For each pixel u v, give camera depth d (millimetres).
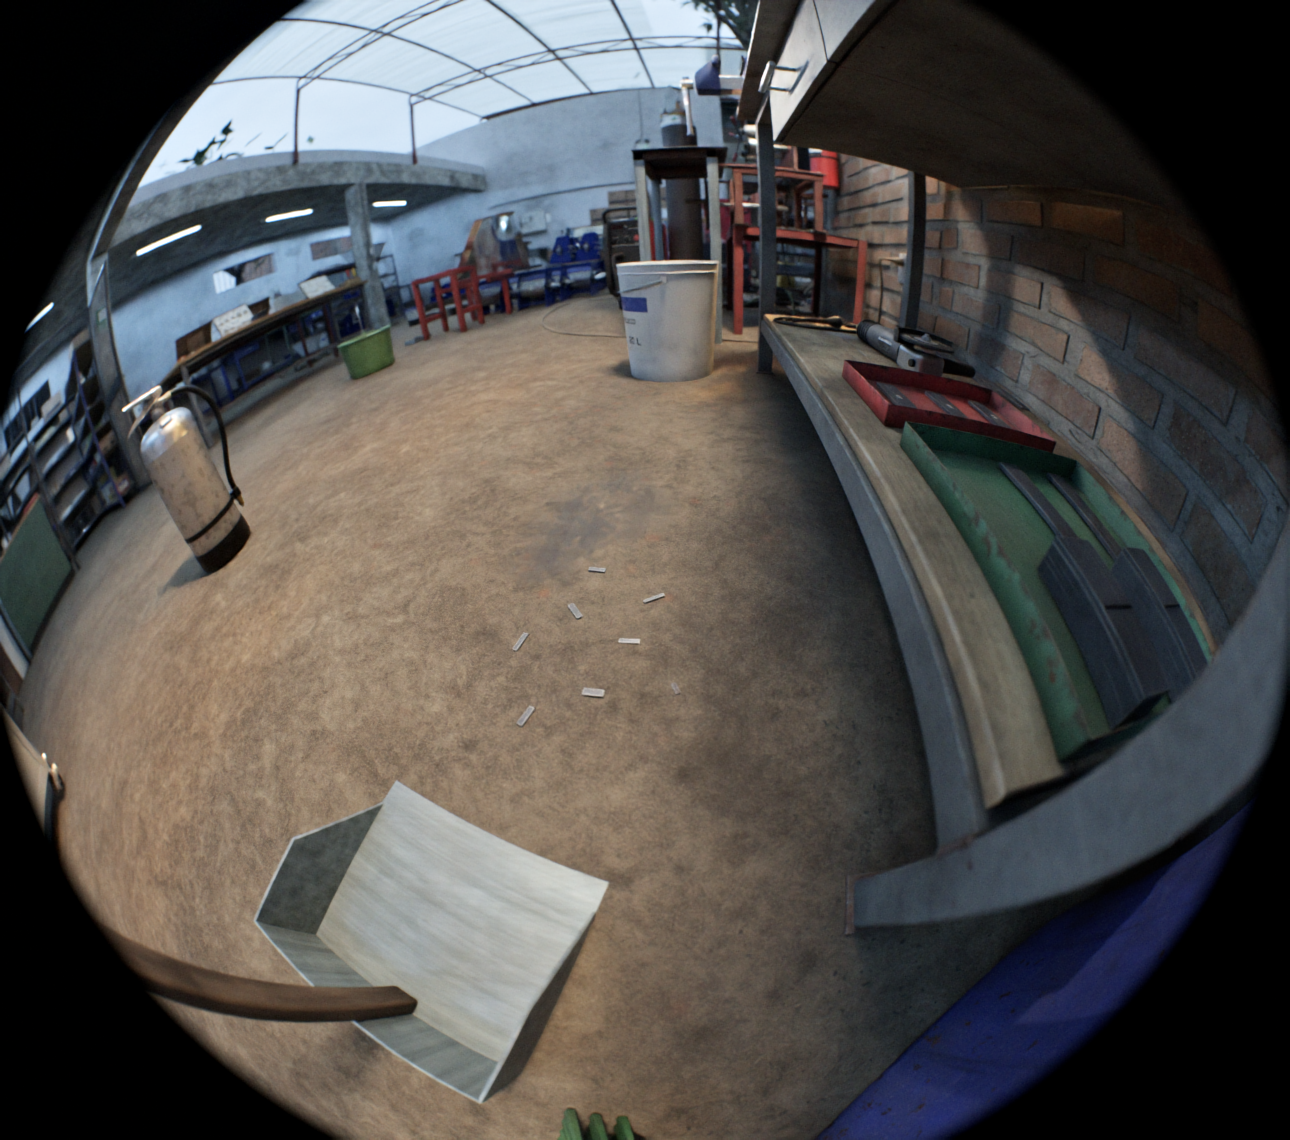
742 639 460
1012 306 560
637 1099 108
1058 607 201
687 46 2464
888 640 437
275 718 380
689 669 436
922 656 234
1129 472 322
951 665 205
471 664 454
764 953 215
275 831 266
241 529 694
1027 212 358
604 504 679
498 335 2176
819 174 1053
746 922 239
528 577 559
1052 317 437
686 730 383
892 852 261
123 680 366
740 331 1668
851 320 1710
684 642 464
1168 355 160
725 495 678
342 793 320
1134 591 172
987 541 232
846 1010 155
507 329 2325
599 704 411
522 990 193
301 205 3213
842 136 402
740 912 247
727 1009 179
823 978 186
